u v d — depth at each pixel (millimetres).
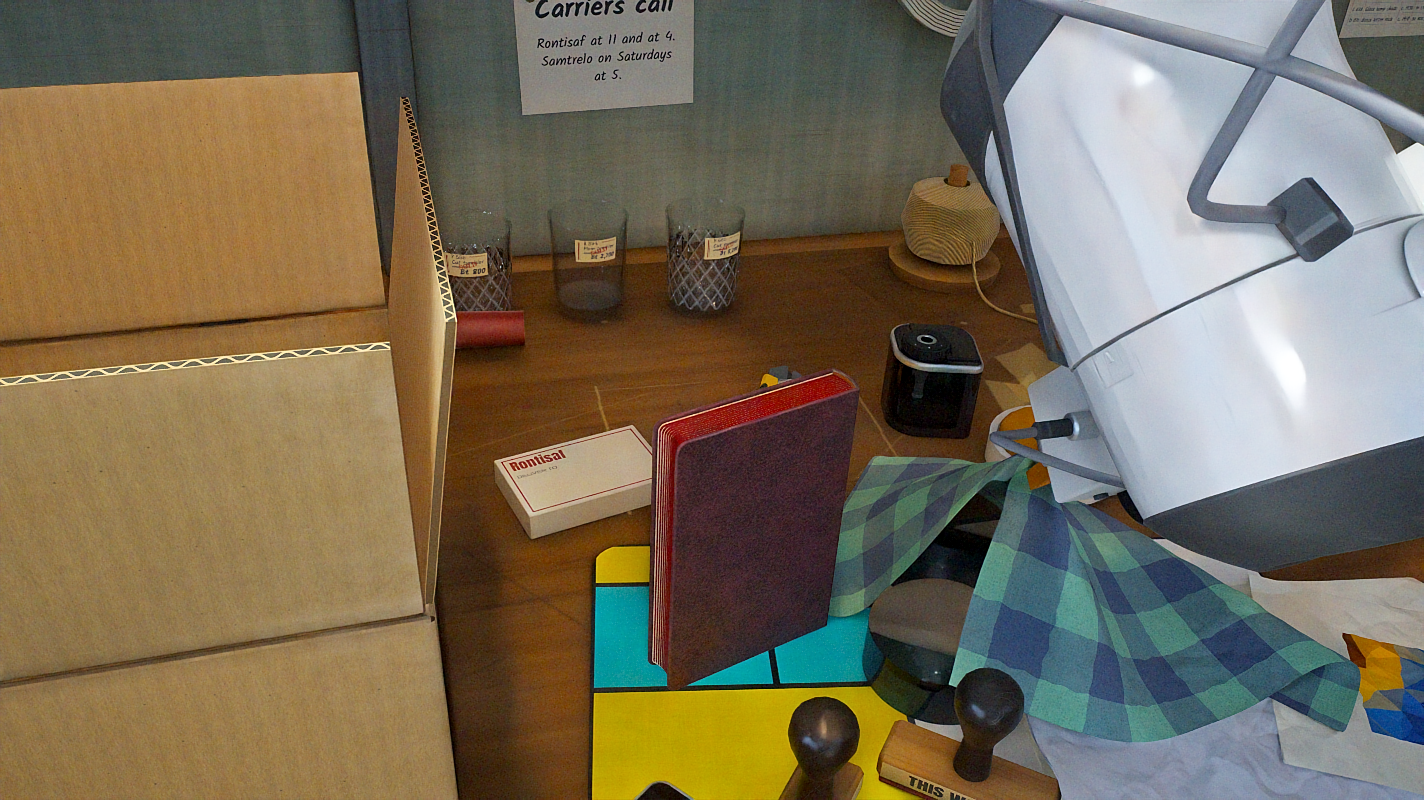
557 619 639
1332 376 249
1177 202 264
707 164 1027
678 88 980
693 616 570
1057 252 291
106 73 855
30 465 288
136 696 348
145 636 336
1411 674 628
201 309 512
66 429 285
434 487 349
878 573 640
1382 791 555
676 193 1034
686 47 962
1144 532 731
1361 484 250
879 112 1043
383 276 981
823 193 1074
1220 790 552
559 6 916
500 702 585
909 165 1082
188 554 321
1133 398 279
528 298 960
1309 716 592
